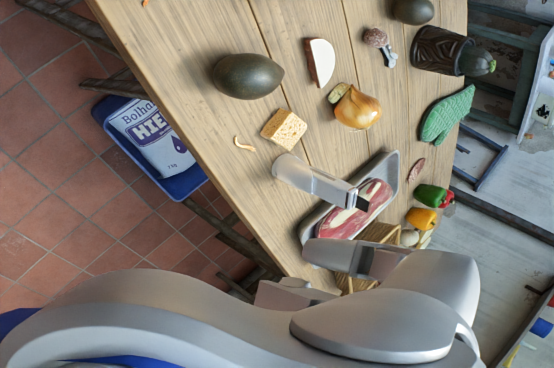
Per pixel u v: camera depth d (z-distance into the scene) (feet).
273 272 5.138
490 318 5.917
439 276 0.445
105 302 0.188
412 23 1.832
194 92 1.368
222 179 1.743
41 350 0.167
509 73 8.539
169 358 0.181
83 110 3.480
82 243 4.327
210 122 1.506
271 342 0.223
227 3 1.224
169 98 1.306
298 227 2.458
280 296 0.544
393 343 0.219
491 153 8.226
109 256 4.757
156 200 4.857
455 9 2.418
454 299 0.401
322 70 1.710
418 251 0.568
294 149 2.000
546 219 6.842
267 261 4.707
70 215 4.009
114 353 0.175
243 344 0.198
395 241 3.560
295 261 2.757
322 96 1.914
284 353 0.209
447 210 7.568
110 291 0.215
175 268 5.872
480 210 7.258
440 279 0.438
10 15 2.402
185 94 1.345
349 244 0.753
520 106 7.341
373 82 2.174
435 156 3.747
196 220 5.621
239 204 1.932
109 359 0.171
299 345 0.234
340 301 0.302
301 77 1.725
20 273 3.824
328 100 1.968
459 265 0.476
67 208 3.935
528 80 6.636
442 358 0.231
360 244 0.746
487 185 7.715
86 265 4.539
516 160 7.940
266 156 1.872
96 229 4.385
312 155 2.148
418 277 0.449
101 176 4.063
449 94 3.149
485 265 6.603
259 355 0.197
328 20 1.621
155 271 0.295
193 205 5.139
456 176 8.049
